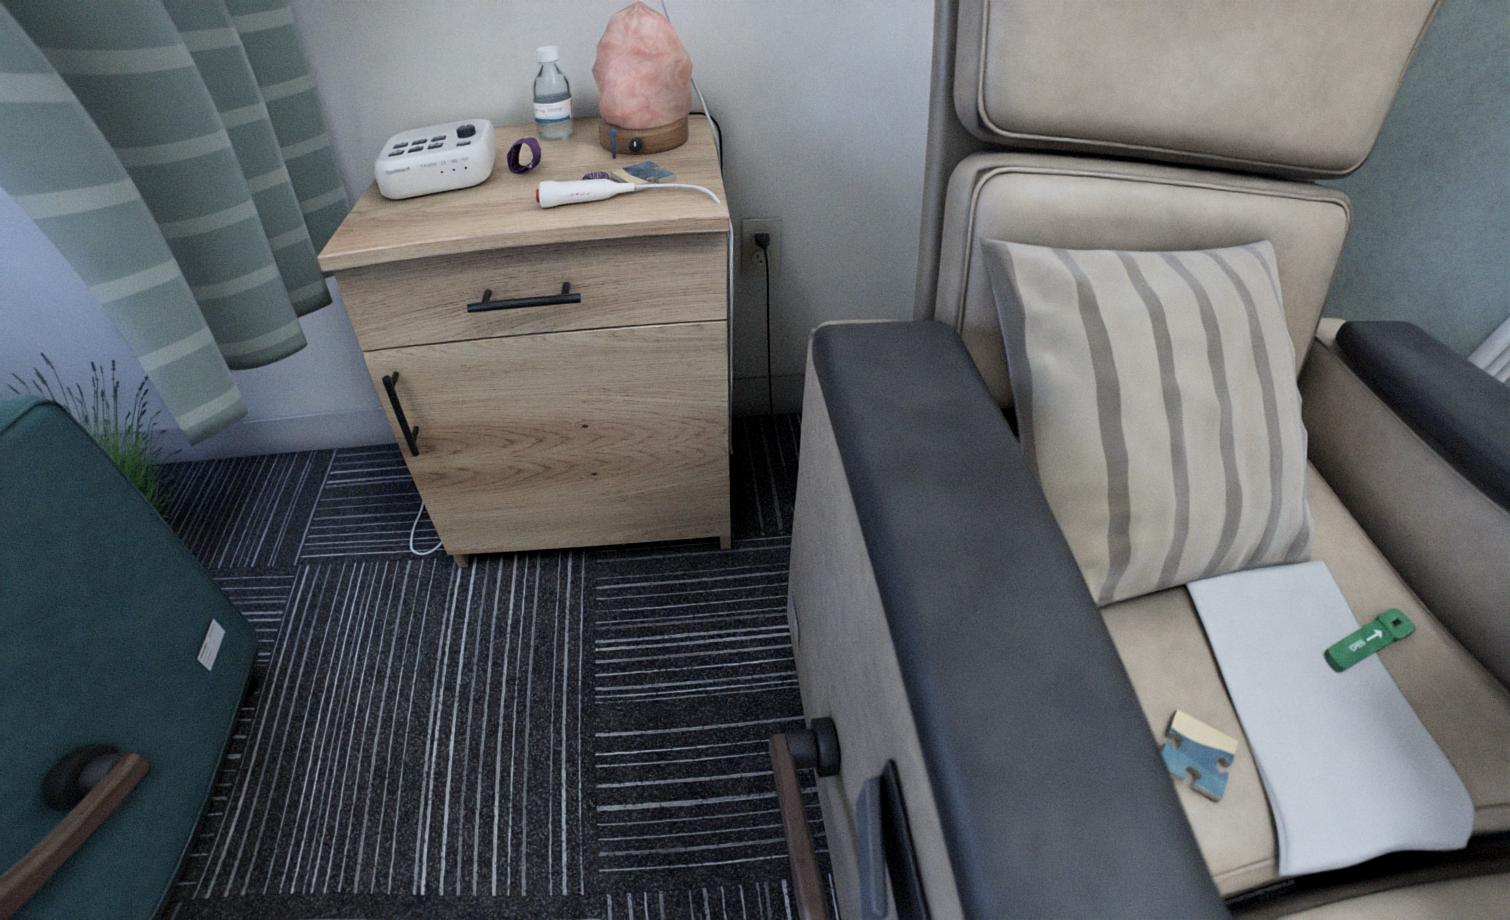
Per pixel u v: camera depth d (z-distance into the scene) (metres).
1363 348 0.700
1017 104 0.576
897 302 1.397
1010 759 0.357
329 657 1.080
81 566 0.653
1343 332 0.728
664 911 0.844
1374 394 0.705
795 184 1.195
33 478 0.610
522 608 1.183
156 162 0.636
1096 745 0.361
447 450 1.014
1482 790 0.486
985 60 0.565
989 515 0.485
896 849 0.468
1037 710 0.379
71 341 1.138
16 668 0.582
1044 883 0.307
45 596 0.611
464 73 0.968
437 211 0.813
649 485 1.124
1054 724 0.372
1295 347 0.747
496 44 0.947
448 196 0.845
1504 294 0.781
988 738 0.366
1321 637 0.581
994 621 0.421
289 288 0.894
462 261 0.809
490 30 0.929
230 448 1.388
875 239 1.291
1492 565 0.577
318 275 0.914
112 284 0.591
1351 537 0.682
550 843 0.901
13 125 0.498
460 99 0.996
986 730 0.370
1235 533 0.577
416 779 0.947
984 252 0.622
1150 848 0.317
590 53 0.985
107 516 0.694
